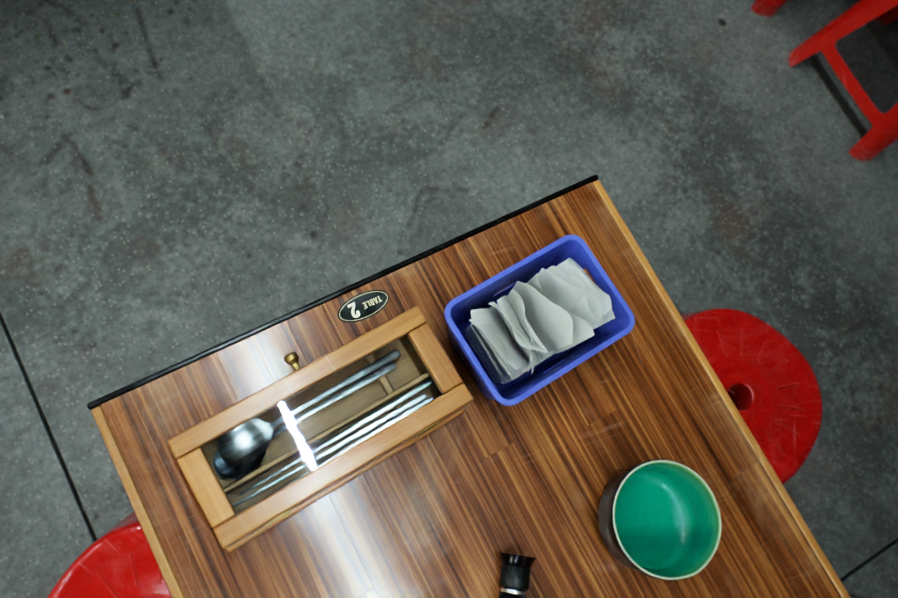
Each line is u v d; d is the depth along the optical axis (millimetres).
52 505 1440
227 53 1767
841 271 1880
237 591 773
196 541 780
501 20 1921
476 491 842
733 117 1956
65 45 1705
